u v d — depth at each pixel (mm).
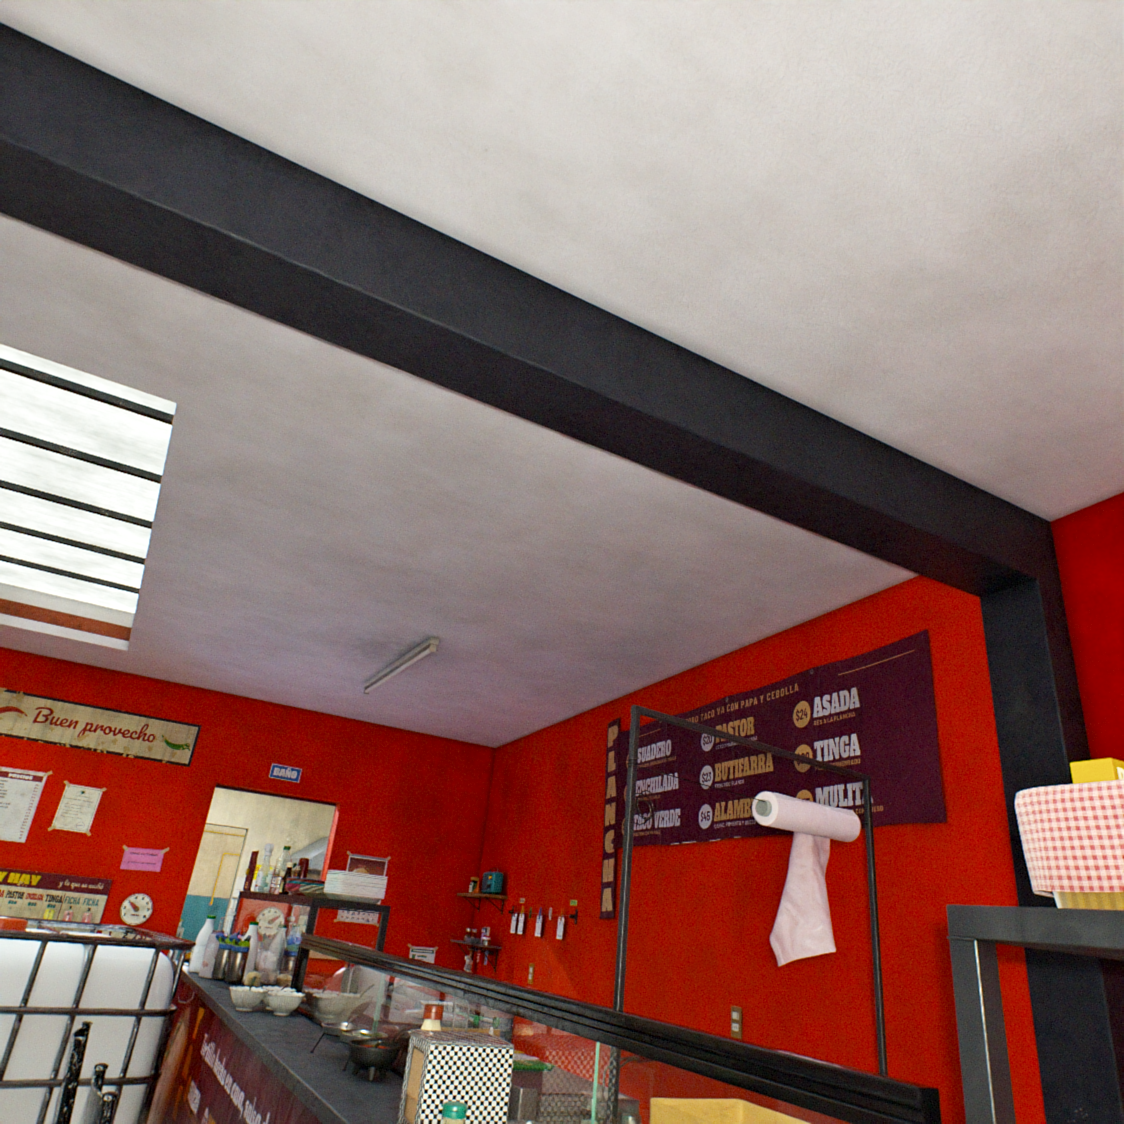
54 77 1424
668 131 1472
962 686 2731
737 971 3387
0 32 1402
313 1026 2519
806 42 1305
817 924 1651
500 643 4273
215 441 2648
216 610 4240
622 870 1401
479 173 1595
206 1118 2552
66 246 1895
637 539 2995
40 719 5362
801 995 3031
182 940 3255
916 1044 2544
